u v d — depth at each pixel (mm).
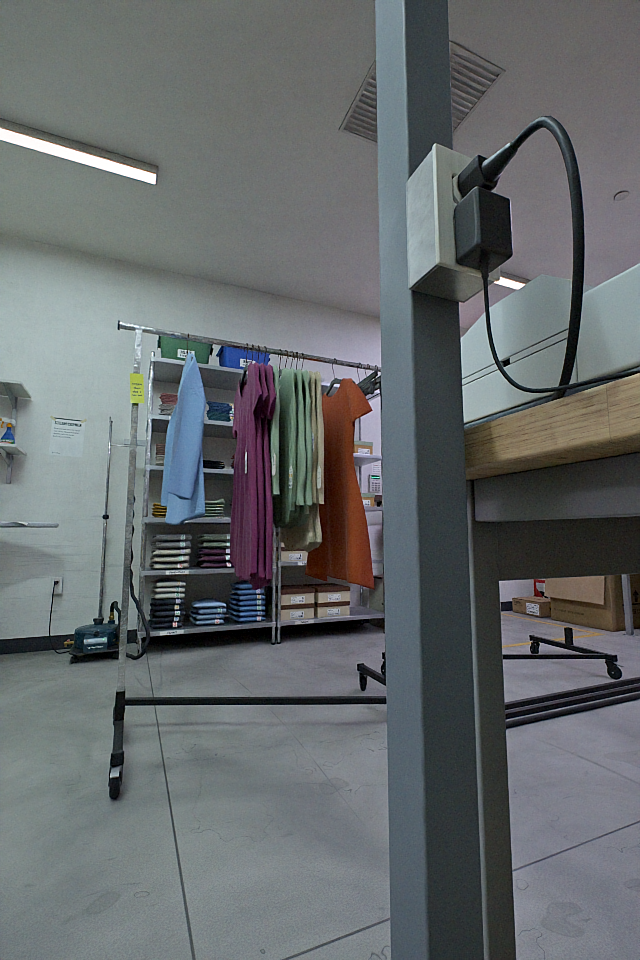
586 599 3876
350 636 3570
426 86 471
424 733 387
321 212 3078
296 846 1148
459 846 388
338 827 1223
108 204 3004
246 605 3382
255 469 1740
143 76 2169
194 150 2584
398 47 477
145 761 1583
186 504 1622
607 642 3365
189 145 2551
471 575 516
